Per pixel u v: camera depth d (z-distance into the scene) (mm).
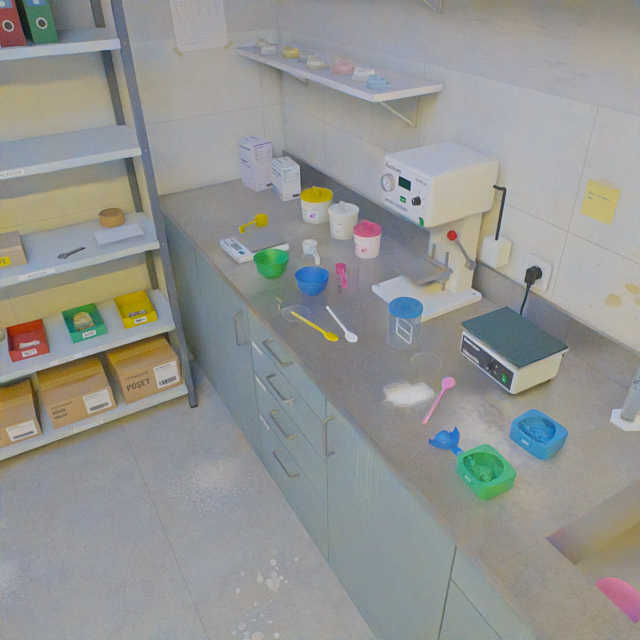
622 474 1165
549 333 1544
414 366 1467
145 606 1886
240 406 2290
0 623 1848
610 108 1226
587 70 1247
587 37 1224
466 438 1256
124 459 2418
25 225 2253
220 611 1867
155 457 2424
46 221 2285
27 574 1989
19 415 2333
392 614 1512
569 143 1339
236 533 2109
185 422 2595
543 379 1379
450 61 1591
